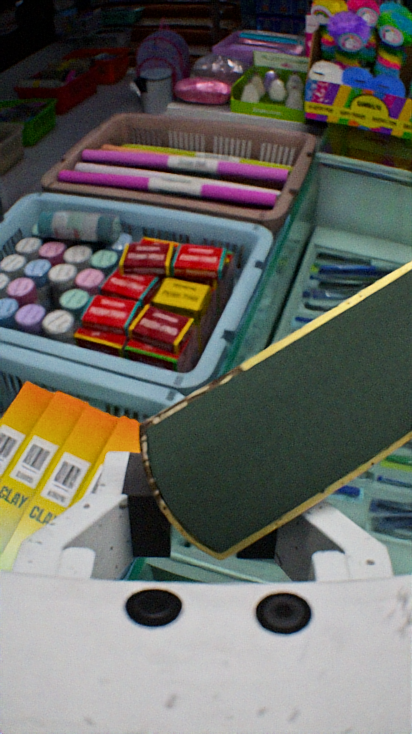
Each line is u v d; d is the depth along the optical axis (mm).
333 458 104
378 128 1000
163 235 883
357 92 960
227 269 797
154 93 2883
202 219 849
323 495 103
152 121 1117
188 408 107
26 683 62
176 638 71
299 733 56
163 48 2949
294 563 112
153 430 106
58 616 73
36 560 93
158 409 635
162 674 65
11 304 781
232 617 74
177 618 74
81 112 3180
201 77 1133
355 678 63
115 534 112
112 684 63
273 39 1317
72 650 68
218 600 77
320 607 75
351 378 107
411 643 67
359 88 952
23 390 566
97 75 3443
